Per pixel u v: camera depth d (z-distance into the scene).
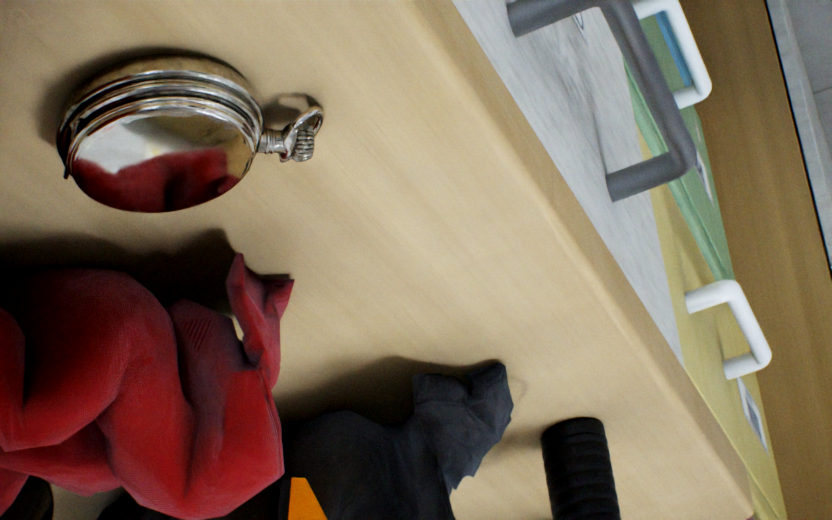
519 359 0.559
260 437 0.425
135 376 0.426
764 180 1.711
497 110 0.433
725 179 1.728
